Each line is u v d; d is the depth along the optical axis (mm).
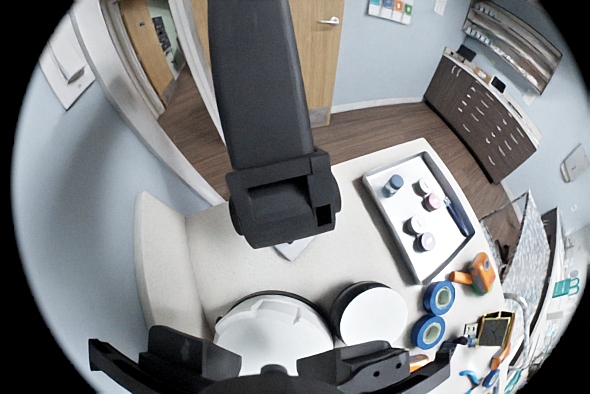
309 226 108
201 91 897
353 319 130
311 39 819
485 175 1399
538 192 701
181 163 288
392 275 199
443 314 144
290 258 204
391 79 1523
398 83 1602
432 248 198
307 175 95
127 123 137
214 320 162
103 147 92
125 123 134
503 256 800
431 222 232
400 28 950
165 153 230
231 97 75
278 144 90
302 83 83
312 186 97
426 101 1982
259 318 124
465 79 1162
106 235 79
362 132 1586
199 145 1494
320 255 216
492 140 1129
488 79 930
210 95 947
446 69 1344
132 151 150
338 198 119
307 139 93
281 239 110
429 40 1077
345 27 907
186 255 196
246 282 195
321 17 689
